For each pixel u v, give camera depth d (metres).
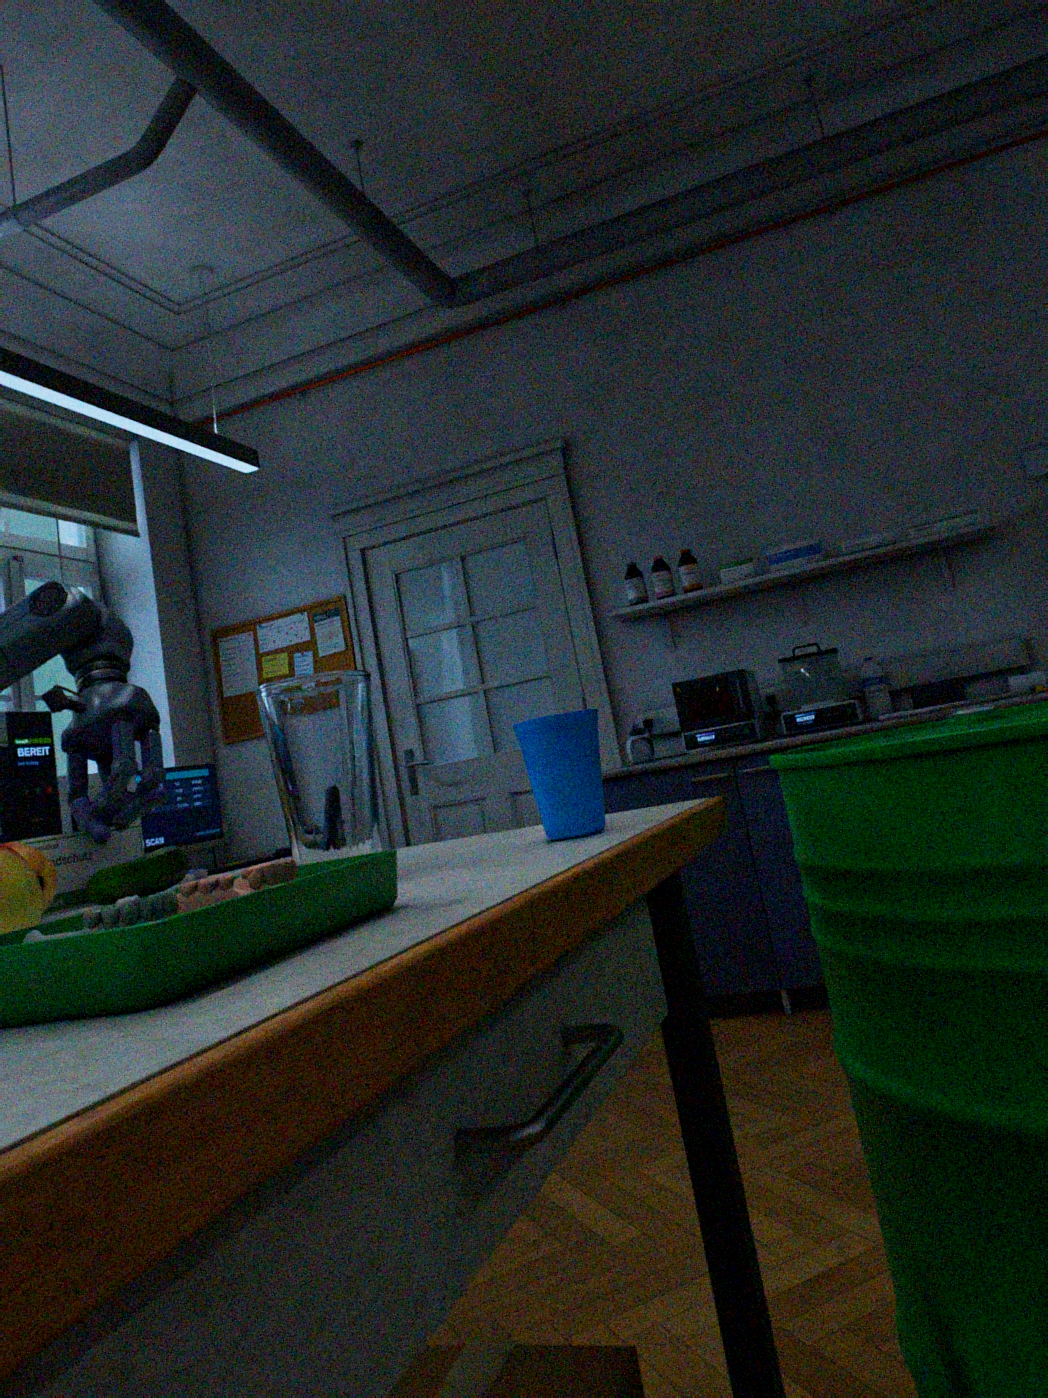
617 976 0.684
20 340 4.286
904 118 3.582
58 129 3.335
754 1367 0.868
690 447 4.140
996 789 0.771
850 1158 2.071
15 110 3.217
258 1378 0.292
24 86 3.125
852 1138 2.167
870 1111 0.916
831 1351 1.451
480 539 4.452
